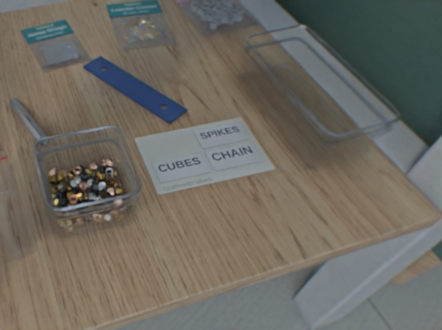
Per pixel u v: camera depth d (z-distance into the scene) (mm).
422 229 374
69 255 343
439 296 633
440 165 358
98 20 546
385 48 491
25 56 502
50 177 366
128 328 608
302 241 350
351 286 500
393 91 495
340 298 524
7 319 312
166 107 447
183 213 367
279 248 346
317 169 395
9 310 316
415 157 403
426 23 439
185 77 476
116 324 317
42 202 375
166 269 335
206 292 325
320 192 379
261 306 626
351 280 497
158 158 404
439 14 425
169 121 430
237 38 520
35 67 489
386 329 604
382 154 406
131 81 468
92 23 542
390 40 483
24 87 468
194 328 607
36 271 335
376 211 367
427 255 578
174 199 376
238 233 355
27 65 491
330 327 607
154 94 455
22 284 328
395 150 409
